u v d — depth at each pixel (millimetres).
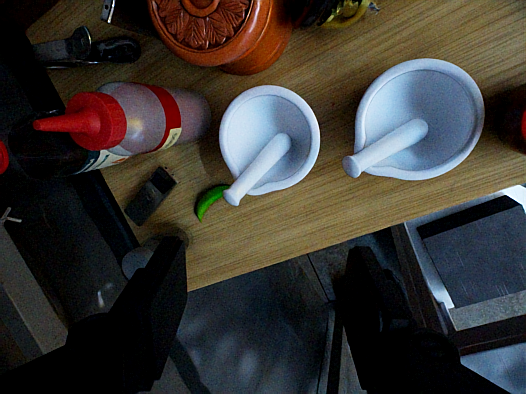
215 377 631
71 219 1613
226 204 394
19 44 504
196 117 334
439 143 295
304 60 328
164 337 101
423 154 300
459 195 323
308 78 331
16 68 484
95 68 392
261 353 811
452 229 913
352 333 112
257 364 777
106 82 393
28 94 489
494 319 1195
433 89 286
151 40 364
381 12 299
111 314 85
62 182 1566
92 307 1738
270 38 298
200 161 388
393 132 285
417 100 300
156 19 255
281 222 381
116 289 1658
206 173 390
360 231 359
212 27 246
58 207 1615
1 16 363
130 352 82
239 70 334
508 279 909
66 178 1553
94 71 394
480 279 929
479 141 306
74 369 69
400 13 295
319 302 1316
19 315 309
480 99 252
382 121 309
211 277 428
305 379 955
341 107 330
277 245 390
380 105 301
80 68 398
